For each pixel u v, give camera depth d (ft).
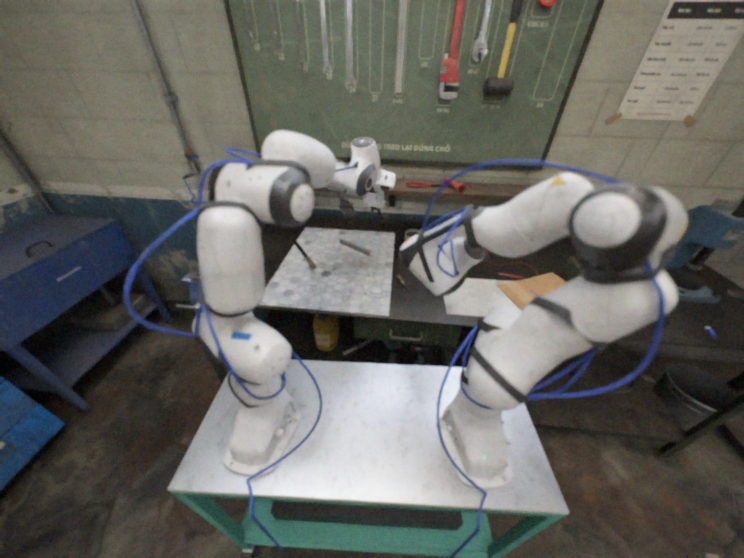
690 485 4.392
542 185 1.570
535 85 3.661
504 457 2.191
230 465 2.295
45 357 5.316
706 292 3.660
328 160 2.050
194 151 4.712
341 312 3.383
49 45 4.015
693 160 4.019
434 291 2.348
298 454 2.376
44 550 3.695
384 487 2.197
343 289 3.731
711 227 3.434
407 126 4.106
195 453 2.370
